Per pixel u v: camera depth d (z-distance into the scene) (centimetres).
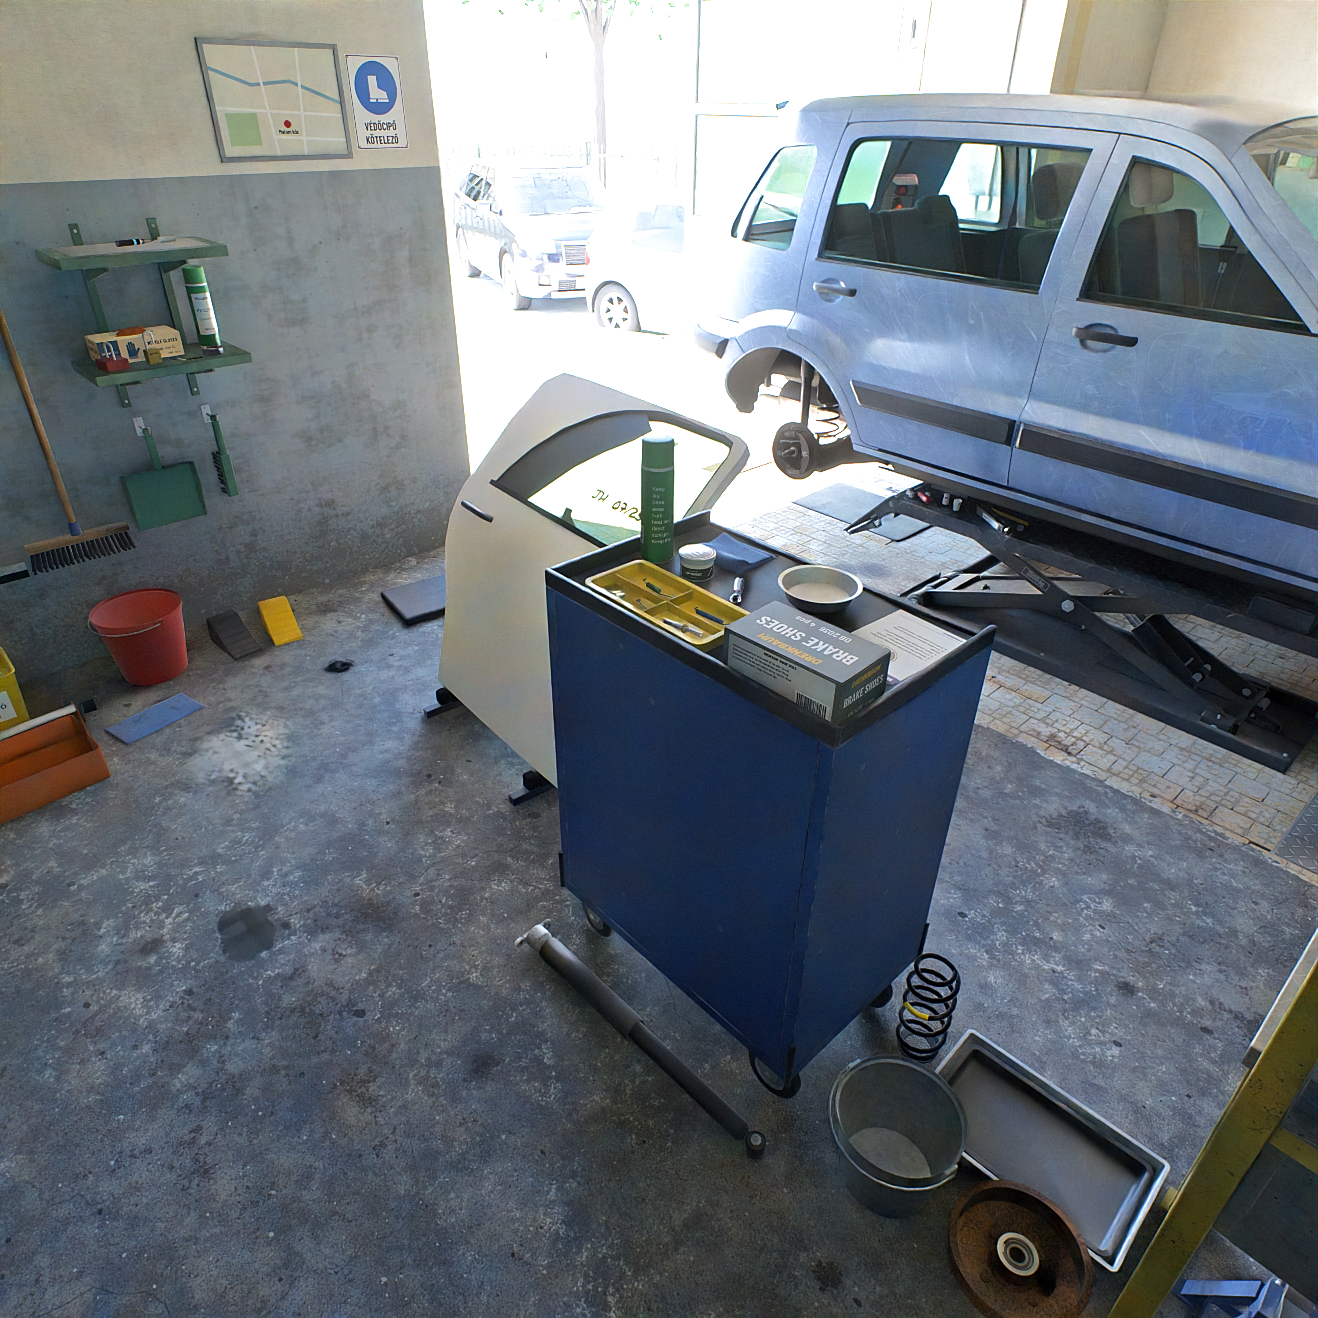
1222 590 277.6
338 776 268.7
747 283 355.3
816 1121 179.7
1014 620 352.7
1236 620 266.4
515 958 213.1
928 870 177.0
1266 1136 96.2
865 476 487.3
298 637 335.0
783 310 345.3
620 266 962.2
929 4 532.3
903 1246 160.4
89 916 222.2
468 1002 202.4
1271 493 242.4
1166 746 285.8
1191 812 259.6
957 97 298.1
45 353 277.4
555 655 176.3
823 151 326.3
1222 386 247.2
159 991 203.9
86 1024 196.7
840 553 404.3
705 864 163.3
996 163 538.1
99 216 273.2
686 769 157.0
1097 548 302.4
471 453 511.3
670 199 925.4
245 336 314.7
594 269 983.8
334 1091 184.0
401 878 234.1
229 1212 163.9
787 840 143.3
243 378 319.7
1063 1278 152.1
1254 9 527.0
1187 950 217.0
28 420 281.1
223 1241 159.8
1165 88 571.5
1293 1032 89.8
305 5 288.2
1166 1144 176.7
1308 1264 102.4
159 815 253.5
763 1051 171.5
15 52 246.3
